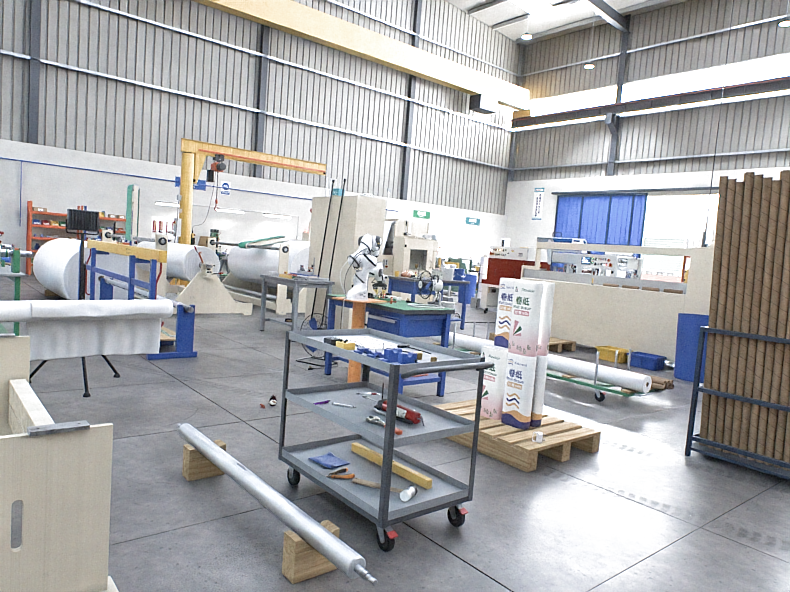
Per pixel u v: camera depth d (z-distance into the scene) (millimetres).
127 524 2538
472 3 22191
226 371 5581
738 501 3334
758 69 18227
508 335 4167
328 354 5731
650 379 5255
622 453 4035
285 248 10151
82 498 1936
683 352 6958
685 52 20000
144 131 15958
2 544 1804
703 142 19509
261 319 8204
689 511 3141
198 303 9305
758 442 3839
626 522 2944
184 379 5149
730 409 3955
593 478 3518
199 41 16614
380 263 5585
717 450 4041
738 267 3828
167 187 16353
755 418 3839
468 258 24464
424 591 2209
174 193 16494
